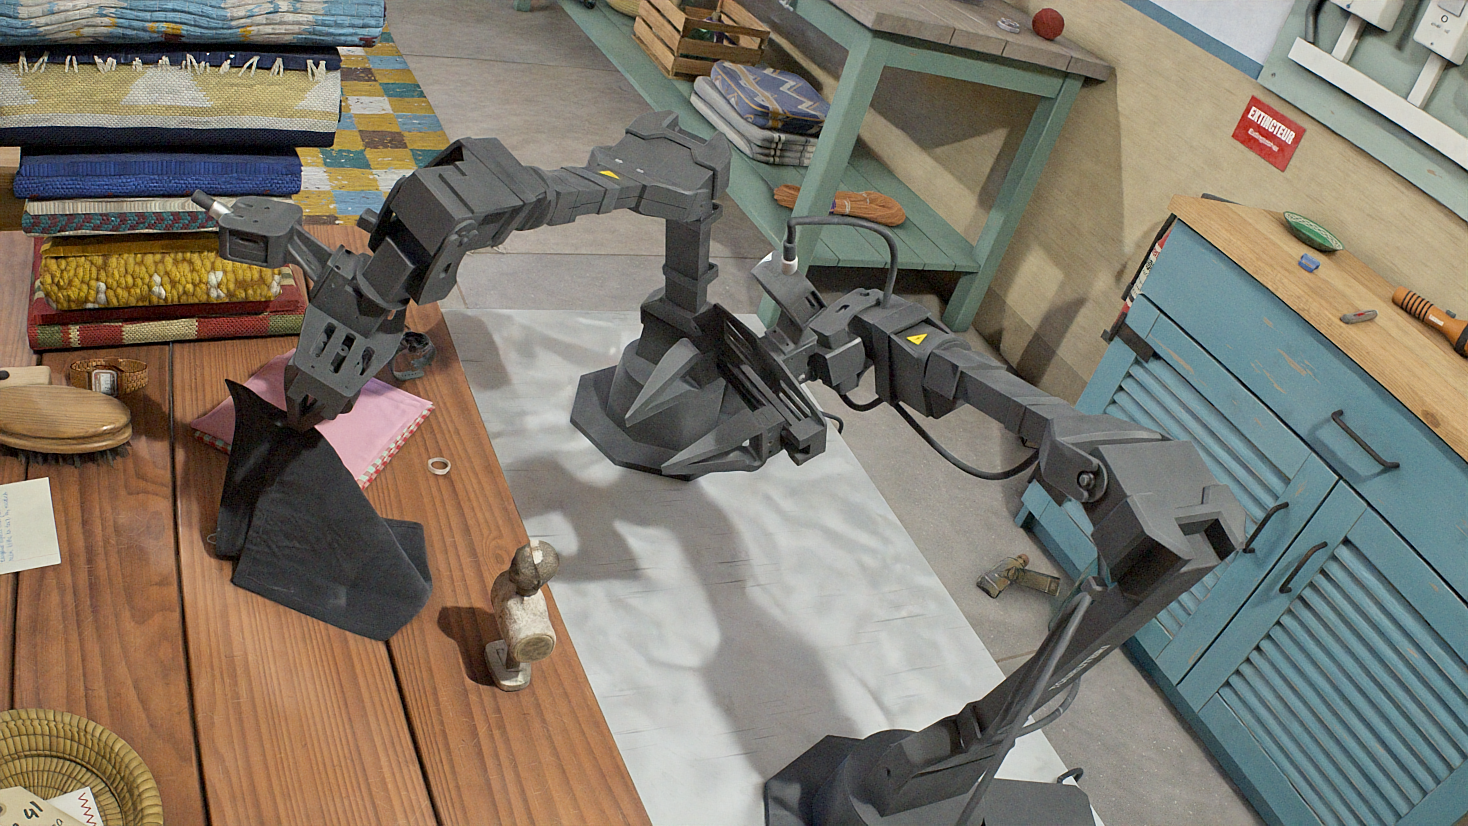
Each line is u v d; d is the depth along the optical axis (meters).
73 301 0.836
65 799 0.555
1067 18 2.295
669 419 1.161
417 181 0.598
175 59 0.765
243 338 0.986
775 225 2.326
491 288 2.160
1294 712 1.462
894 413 2.219
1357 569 1.359
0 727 0.554
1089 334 2.329
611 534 1.062
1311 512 1.423
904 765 0.735
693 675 0.944
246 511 0.741
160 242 0.862
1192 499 0.578
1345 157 1.720
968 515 2.000
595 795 0.705
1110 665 1.759
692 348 0.798
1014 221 2.432
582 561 1.019
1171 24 2.038
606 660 0.928
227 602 0.734
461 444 0.960
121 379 0.850
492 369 1.226
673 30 2.918
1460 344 1.449
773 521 1.152
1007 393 0.683
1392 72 1.593
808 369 0.810
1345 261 1.657
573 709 0.760
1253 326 1.499
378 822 0.635
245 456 0.736
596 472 1.133
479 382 1.199
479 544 0.866
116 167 0.780
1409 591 1.280
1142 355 1.696
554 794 0.696
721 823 0.822
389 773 0.667
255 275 0.915
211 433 0.854
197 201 0.596
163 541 0.757
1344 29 1.645
